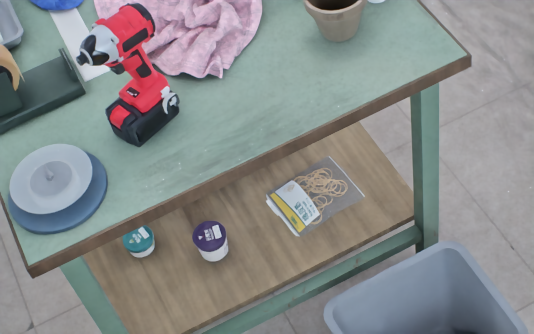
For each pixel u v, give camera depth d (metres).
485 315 1.857
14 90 1.565
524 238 2.192
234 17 1.616
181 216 2.106
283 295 1.967
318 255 1.991
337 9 1.633
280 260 1.997
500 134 2.387
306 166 2.139
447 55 1.557
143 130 1.517
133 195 1.475
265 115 1.536
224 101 1.568
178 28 1.670
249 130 1.521
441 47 1.570
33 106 1.597
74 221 1.451
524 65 2.516
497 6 2.665
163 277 2.014
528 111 2.419
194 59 1.575
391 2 1.653
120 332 1.735
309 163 2.143
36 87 1.624
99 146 1.548
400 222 2.013
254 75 1.594
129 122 1.499
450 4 2.697
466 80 2.514
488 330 1.875
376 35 1.609
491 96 2.467
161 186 1.478
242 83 1.587
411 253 2.213
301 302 1.981
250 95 1.567
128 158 1.523
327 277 1.978
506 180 2.299
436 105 1.679
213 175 1.476
